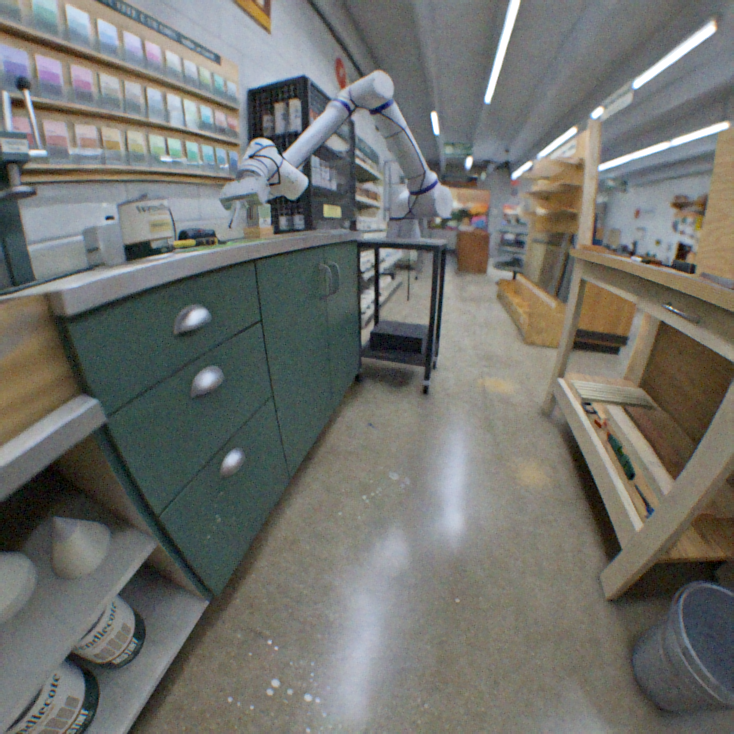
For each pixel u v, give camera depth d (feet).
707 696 0.817
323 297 3.731
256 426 2.636
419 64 9.566
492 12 5.666
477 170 29.543
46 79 1.402
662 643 1.248
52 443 0.886
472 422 4.929
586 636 1.794
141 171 2.807
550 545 2.747
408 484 3.775
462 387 5.990
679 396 3.292
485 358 7.243
